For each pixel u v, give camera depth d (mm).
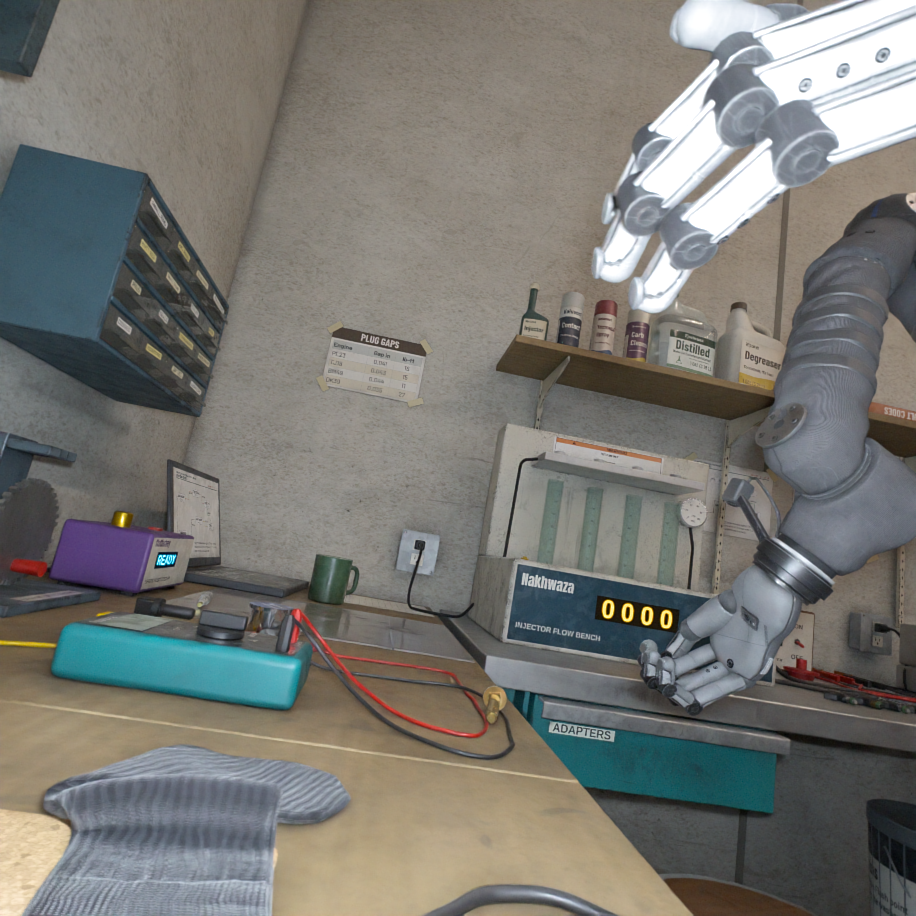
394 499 1595
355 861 246
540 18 1931
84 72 837
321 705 465
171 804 218
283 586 1211
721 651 531
